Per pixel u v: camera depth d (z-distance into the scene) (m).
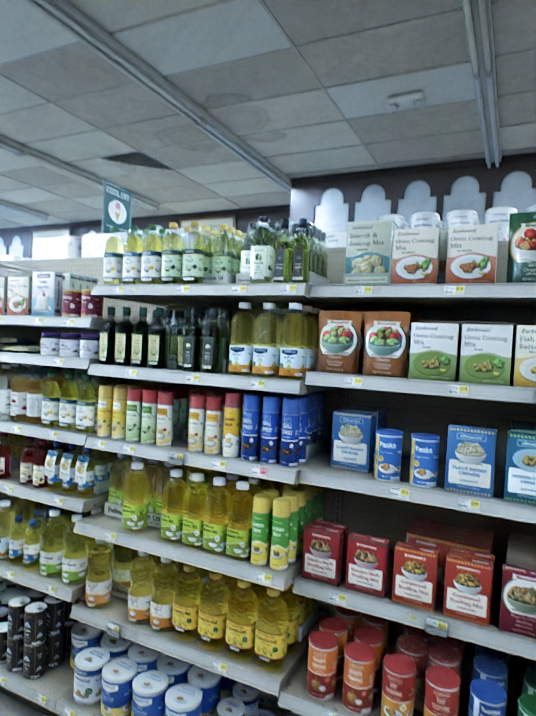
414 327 1.534
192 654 1.764
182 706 1.763
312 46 3.615
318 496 1.925
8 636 2.124
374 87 4.132
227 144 5.239
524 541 1.611
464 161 5.541
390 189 5.911
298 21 3.346
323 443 1.948
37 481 2.188
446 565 1.486
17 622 2.116
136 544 1.866
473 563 1.455
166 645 1.811
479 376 1.457
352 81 4.058
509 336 1.423
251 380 1.705
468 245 1.468
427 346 1.518
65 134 5.420
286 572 1.641
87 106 4.733
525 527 1.772
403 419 1.953
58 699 1.974
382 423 1.800
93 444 2.009
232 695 2.032
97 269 2.629
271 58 3.791
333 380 1.620
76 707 1.936
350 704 1.543
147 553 1.936
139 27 3.487
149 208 7.871
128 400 1.967
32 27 3.559
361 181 6.061
